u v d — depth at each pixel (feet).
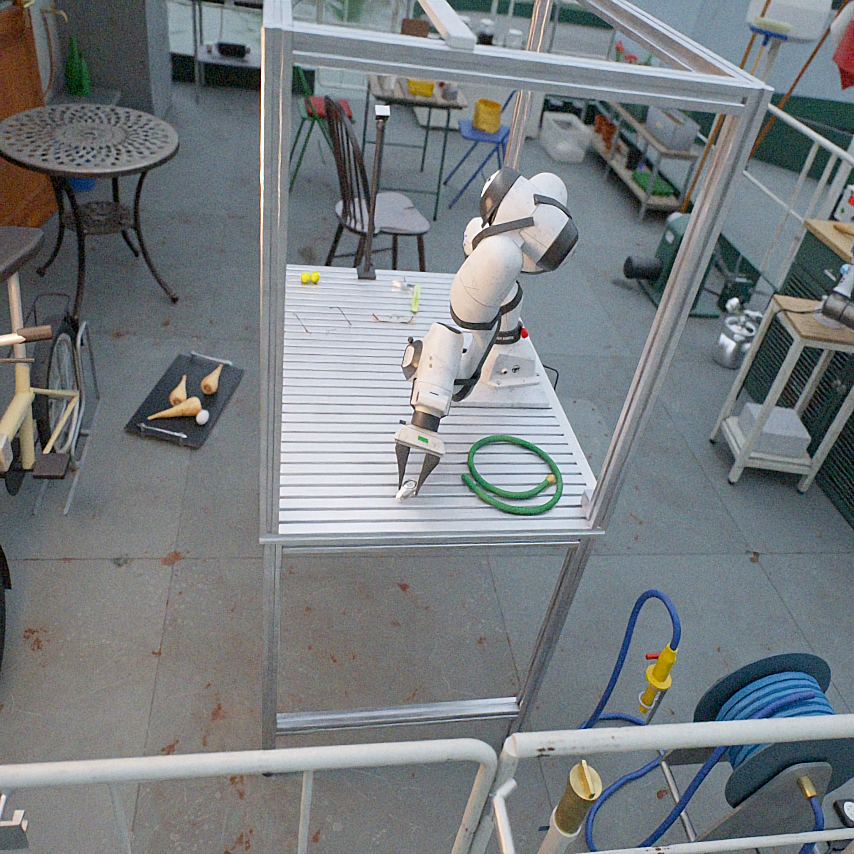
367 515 4.967
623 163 19.160
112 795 3.263
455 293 4.805
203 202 15.001
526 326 13.084
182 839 5.974
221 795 6.278
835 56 12.805
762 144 22.829
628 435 4.707
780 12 15.704
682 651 8.143
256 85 21.045
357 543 4.929
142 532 8.309
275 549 4.841
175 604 7.653
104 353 10.710
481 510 5.163
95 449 9.198
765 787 4.973
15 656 6.961
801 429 10.331
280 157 3.341
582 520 5.235
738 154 3.724
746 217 19.001
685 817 5.497
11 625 7.199
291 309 6.815
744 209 19.442
